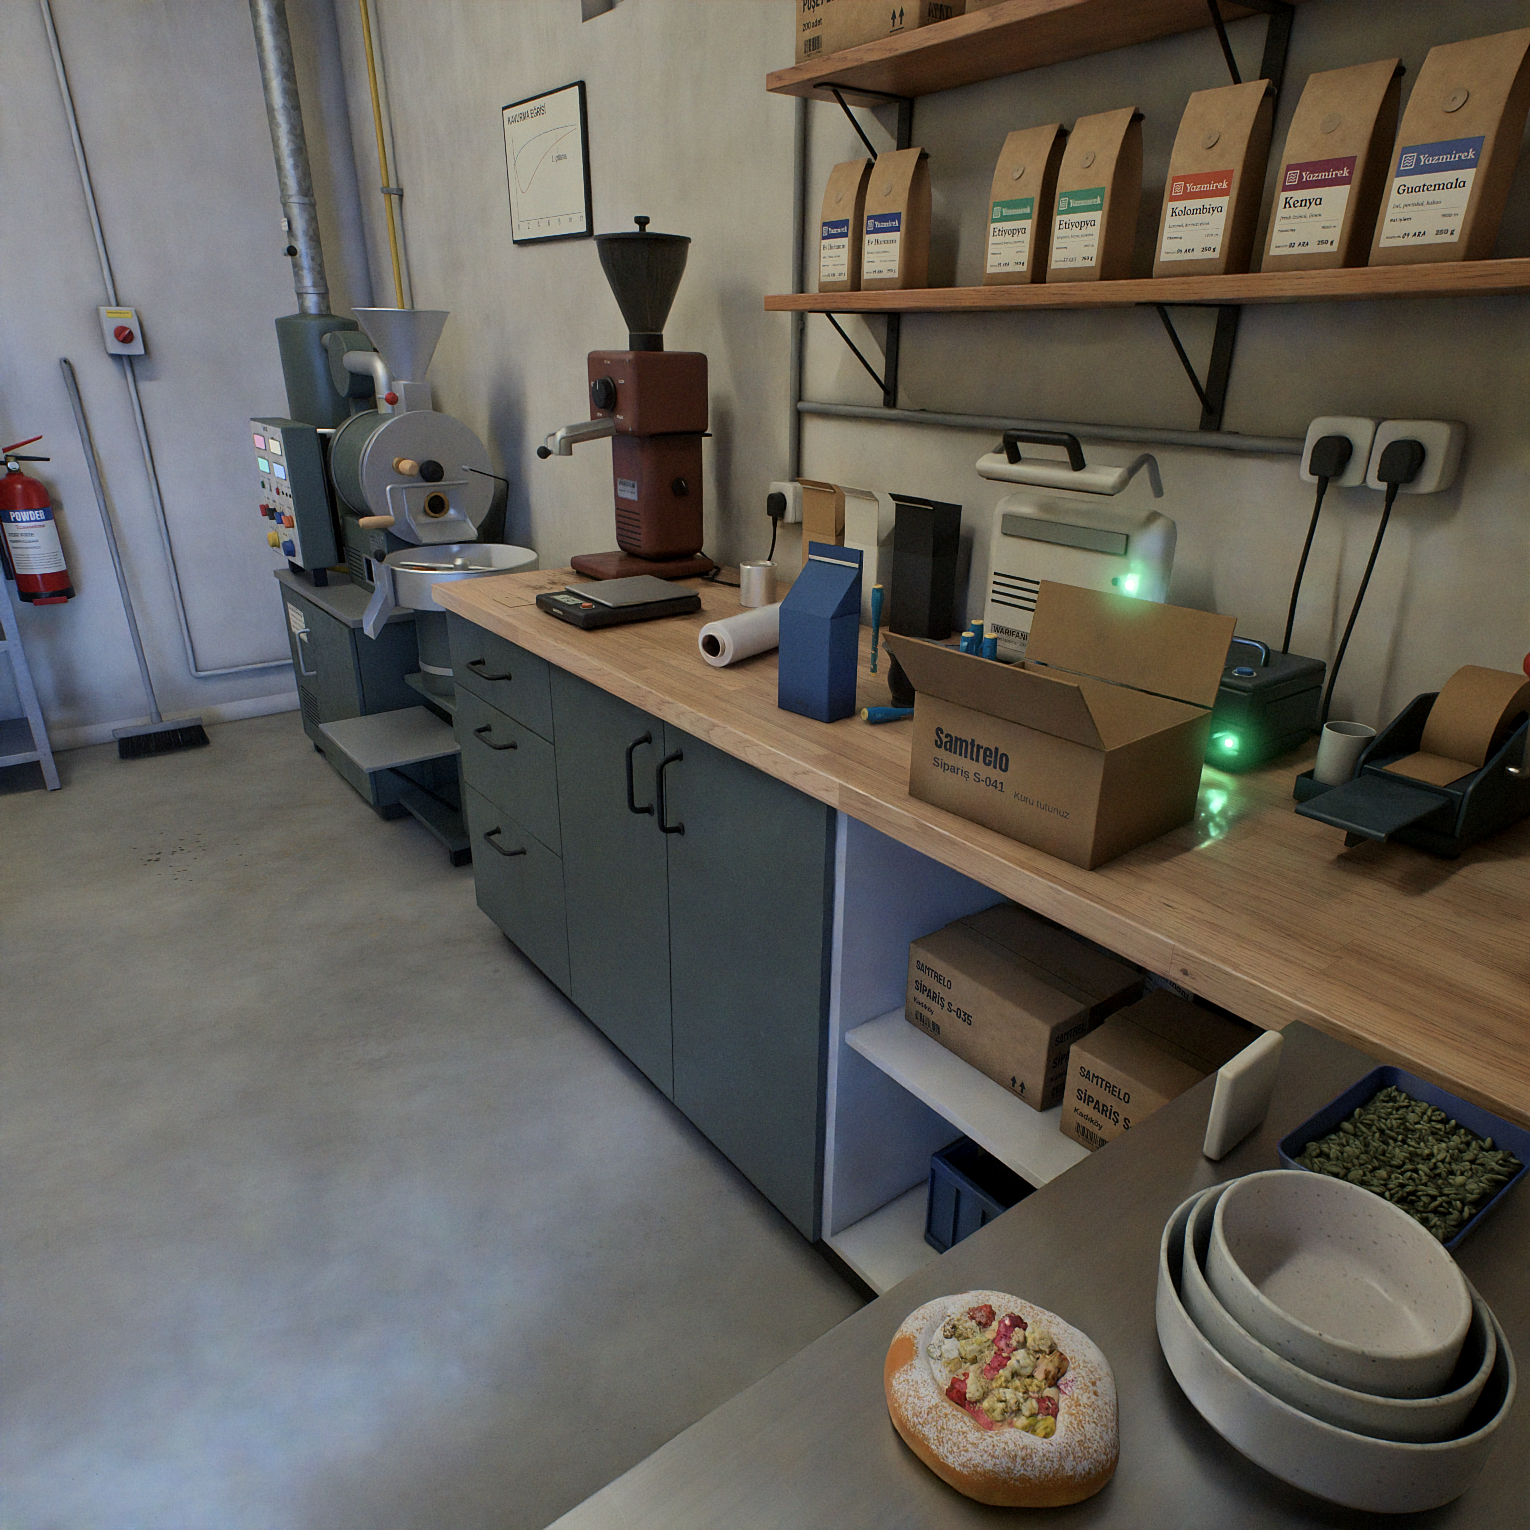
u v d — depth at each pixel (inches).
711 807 63.24
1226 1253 20.78
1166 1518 19.59
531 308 118.59
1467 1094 30.99
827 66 64.29
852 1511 19.57
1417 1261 21.52
